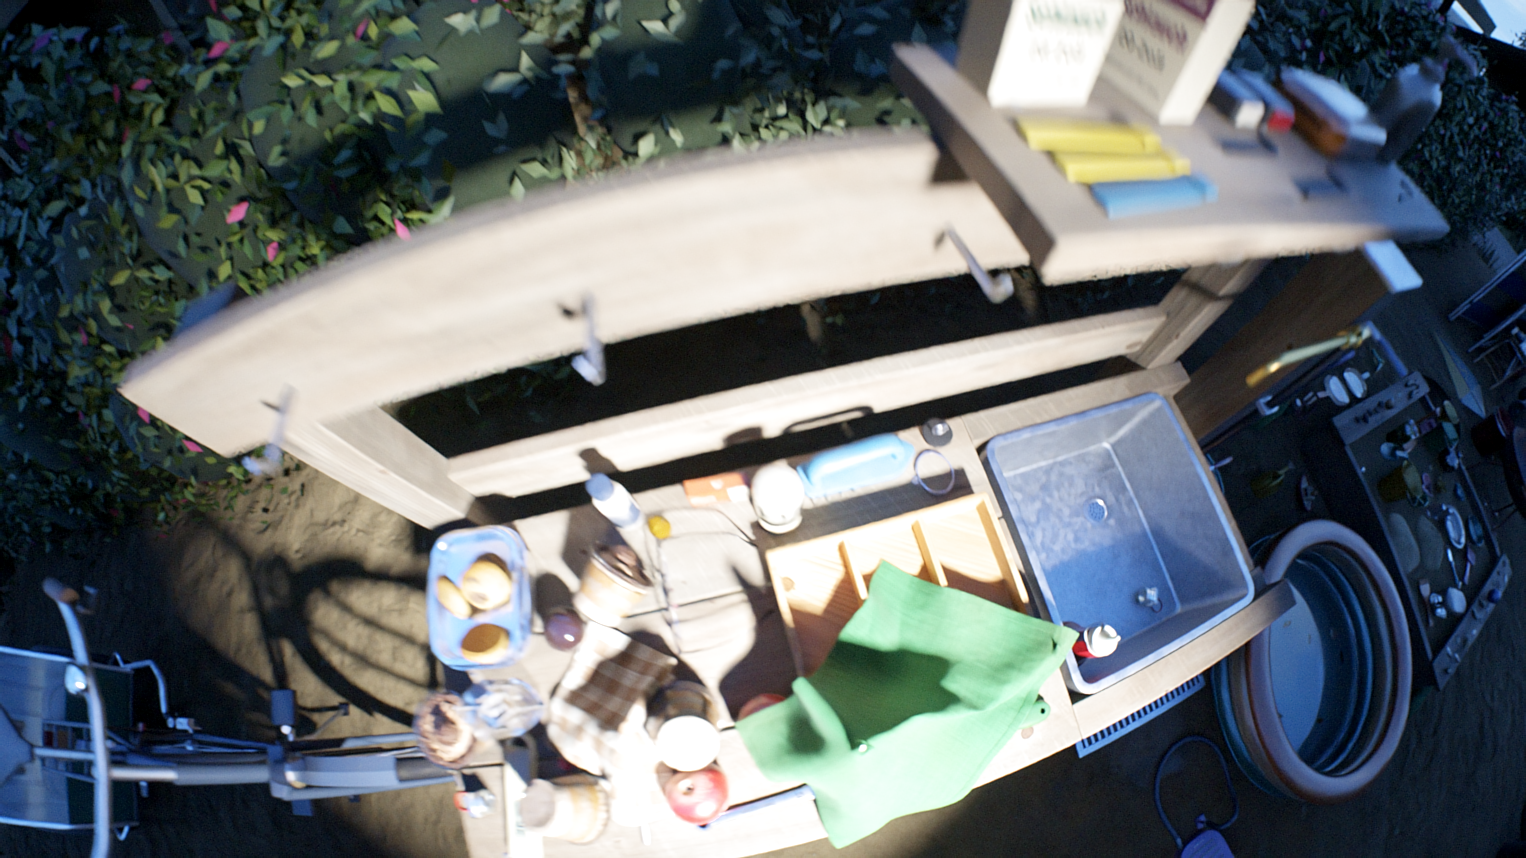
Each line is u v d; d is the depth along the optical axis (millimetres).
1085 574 816
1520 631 1126
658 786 520
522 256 270
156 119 516
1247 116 280
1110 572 816
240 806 997
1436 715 1066
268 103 665
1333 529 1252
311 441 383
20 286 414
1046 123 250
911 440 734
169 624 1252
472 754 472
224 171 651
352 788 685
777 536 671
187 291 921
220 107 657
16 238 505
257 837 959
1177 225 222
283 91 632
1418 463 1438
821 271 355
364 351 286
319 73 721
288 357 261
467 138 829
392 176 998
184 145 587
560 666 590
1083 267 228
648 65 789
